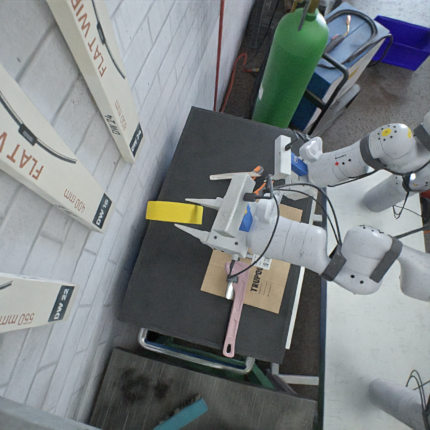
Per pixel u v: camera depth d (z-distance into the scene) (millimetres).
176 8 647
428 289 359
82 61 338
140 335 759
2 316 298
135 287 720
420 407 617
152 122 720
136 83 557
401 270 398
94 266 599
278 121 1359
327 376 831
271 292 730
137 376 781
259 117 1397
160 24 585
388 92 2193
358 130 2064
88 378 735
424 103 2184
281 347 697
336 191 1014
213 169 828
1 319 298
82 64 343
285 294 734
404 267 380
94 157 477
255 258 754
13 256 338
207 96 1410
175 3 631
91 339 688
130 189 698
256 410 770
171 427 691
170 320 701
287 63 1023
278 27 973
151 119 706
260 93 1283
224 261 747
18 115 246
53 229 412
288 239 432
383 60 2259
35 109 265
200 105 1295
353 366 843
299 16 920
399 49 2144
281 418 766
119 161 586
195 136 857
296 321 1645
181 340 1584
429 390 830
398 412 685
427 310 904
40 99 313
